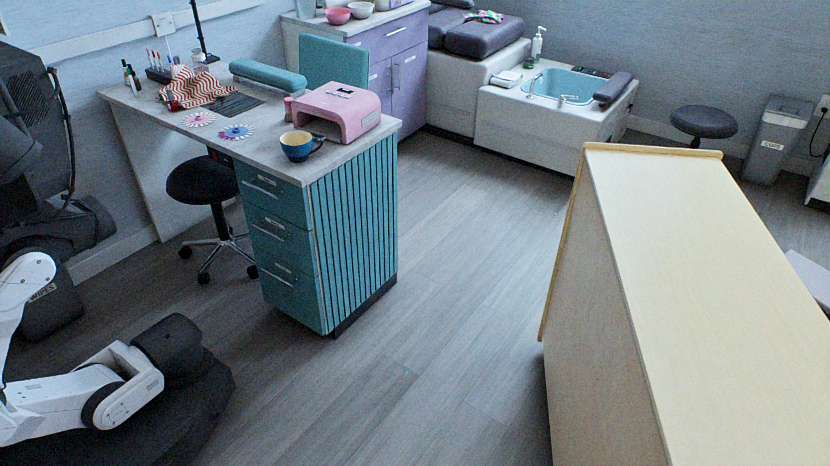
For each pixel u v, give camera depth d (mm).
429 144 3306
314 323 1941
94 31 1968
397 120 1850
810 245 2542
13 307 1133
